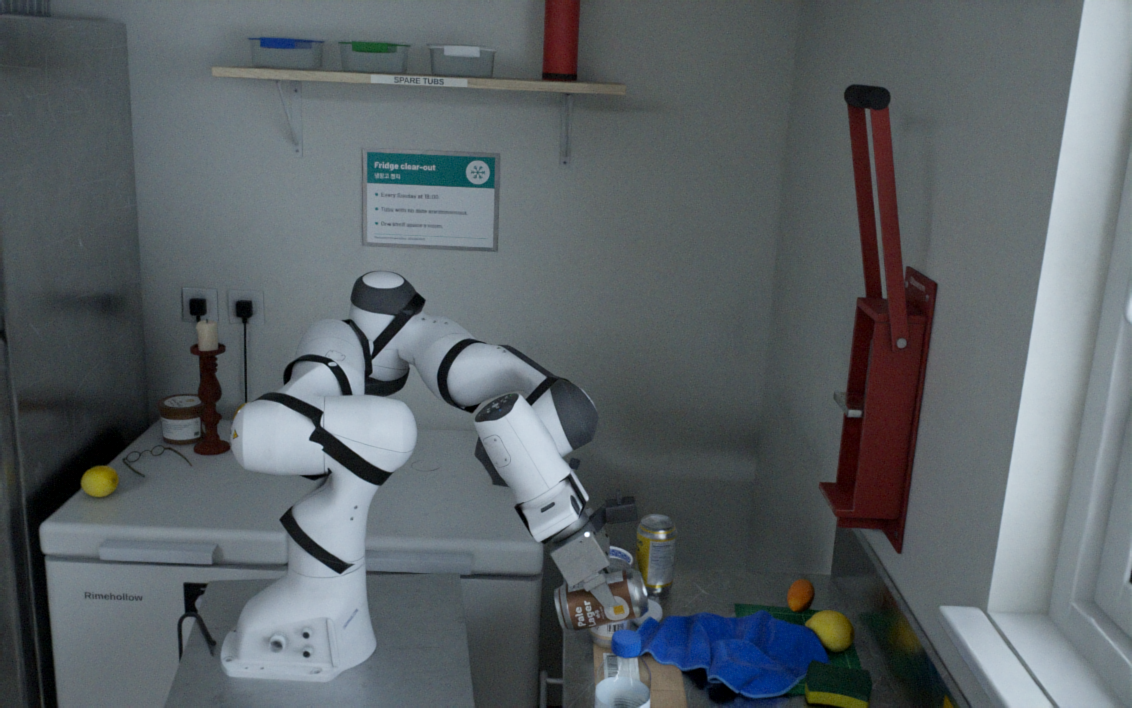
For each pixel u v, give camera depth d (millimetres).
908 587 1487
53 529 1896
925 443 1444
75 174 2087
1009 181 1209
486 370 1632
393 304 1707
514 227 2471
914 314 1444
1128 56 1064
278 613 1492
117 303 2313
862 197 1504
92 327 2193
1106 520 1142
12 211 1853
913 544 1474
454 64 2378
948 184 1399
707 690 1483
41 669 2034
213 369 2222
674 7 2346
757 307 2517
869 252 1524
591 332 2534
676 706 1437
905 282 1527
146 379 2497
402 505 2038
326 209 2462
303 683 1476
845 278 1879
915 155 1534
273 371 2562
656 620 1639
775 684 1481
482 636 1950
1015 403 1169
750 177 2439
